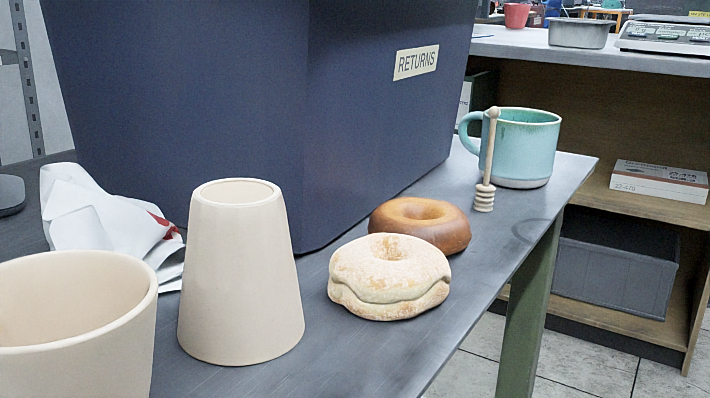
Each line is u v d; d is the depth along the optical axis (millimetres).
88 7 510
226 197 366
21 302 276
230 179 392
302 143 467
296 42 433
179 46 479
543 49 1776
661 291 1945
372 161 574
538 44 1875
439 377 1816
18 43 1626
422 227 505
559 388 1787
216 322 362
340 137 499
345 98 489
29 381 217
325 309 435
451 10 663
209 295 359
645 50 1816
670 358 1902
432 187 700
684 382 1835
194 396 341
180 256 494
